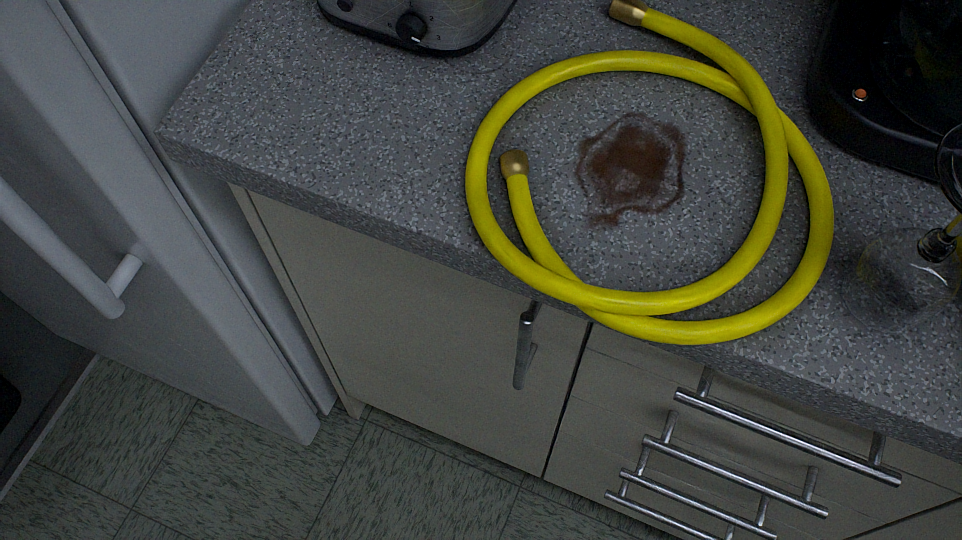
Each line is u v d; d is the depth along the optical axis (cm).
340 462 141.4
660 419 81.5
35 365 150.0
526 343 67.1
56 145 59.6
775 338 54.1
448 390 104.3
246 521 136.9
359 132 62.1
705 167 60.4
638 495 109.8
